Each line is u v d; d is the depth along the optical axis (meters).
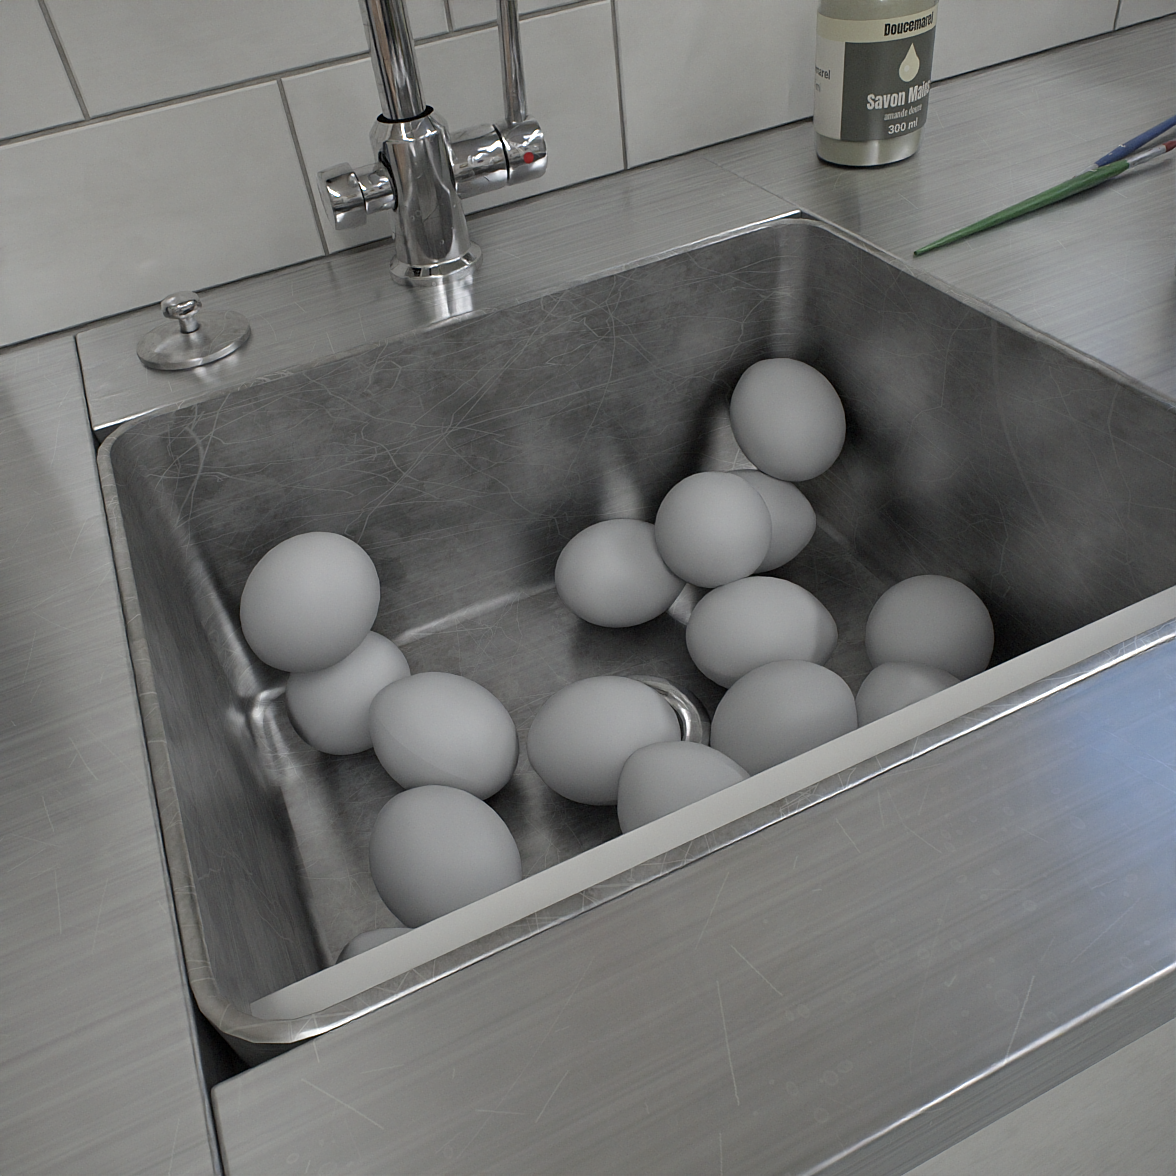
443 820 0.451
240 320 0.557
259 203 0.591
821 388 0.589
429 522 0.600
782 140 0.680
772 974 0.252
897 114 0.604
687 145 0.677
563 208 0.637
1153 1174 0.486
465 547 0.620
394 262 0.586
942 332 0.511
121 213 0.565
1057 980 0.243
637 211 0.620
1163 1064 0.372
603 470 0.630
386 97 0.527
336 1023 0.257
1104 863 0.264
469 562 0.627
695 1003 0.249
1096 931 0.250
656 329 0.591
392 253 0.617
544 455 0.607
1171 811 0.272
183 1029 0.260
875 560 0.633
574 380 0.587
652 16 0.621
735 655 0.533
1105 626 0.371
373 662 0.528
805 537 0.611
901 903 0.262
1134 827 0.270
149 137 0.550
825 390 0.589
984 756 0.293
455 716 0.499
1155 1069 0.371
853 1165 0.225
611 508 0.649
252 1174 0.232
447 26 0.579
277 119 0.570
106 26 0.515
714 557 0.537
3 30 0.500
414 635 0.637
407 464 0.574
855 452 0.615
